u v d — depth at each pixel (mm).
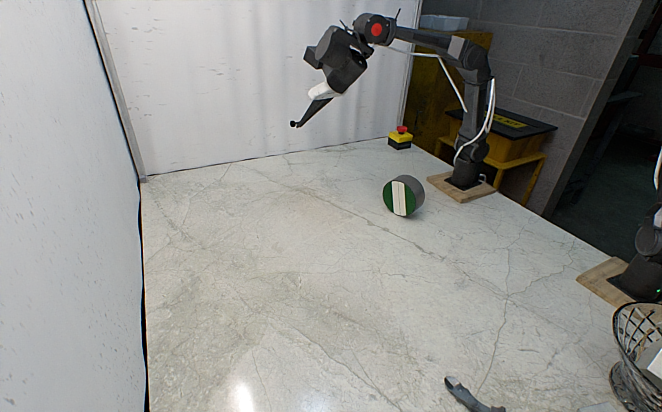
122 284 504
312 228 831
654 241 603
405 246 788
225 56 957
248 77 1018
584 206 2465
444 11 2372
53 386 224
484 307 641
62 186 336
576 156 1935
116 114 878
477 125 909
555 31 1792
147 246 746
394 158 1216
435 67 1978
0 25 281
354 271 709
